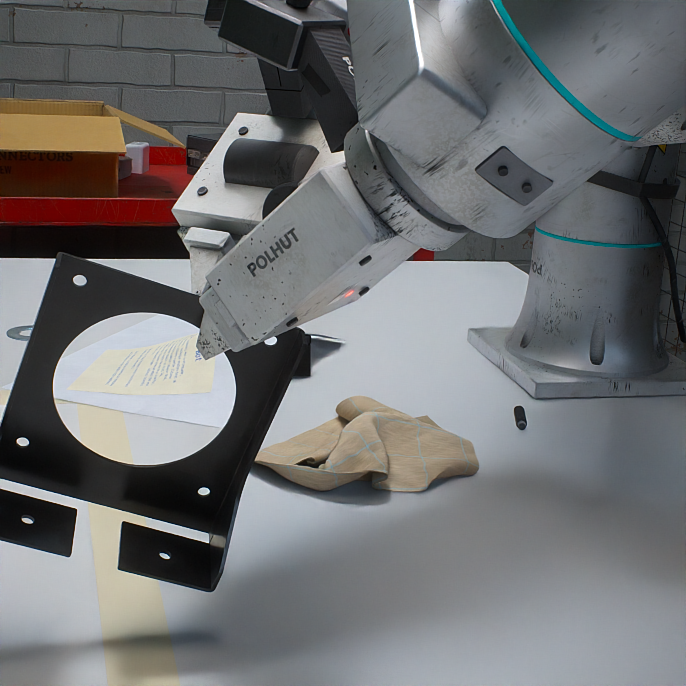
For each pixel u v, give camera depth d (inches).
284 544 30.45
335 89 21.15
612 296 43.55
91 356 44.18
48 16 93.76
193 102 98.50
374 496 33.69
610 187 42.36
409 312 53.21
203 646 25.55
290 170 26.19
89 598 27.20
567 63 17.63
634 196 42.18
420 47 17.80
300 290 20.77
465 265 63.17
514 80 18.02
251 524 31.45
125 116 83.38
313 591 28.19
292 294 20.87
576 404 42.51
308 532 31.21
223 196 27.02
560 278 44.03
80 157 78.52
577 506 33.91
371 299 55.01
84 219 72.66
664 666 25.94
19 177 77.78
